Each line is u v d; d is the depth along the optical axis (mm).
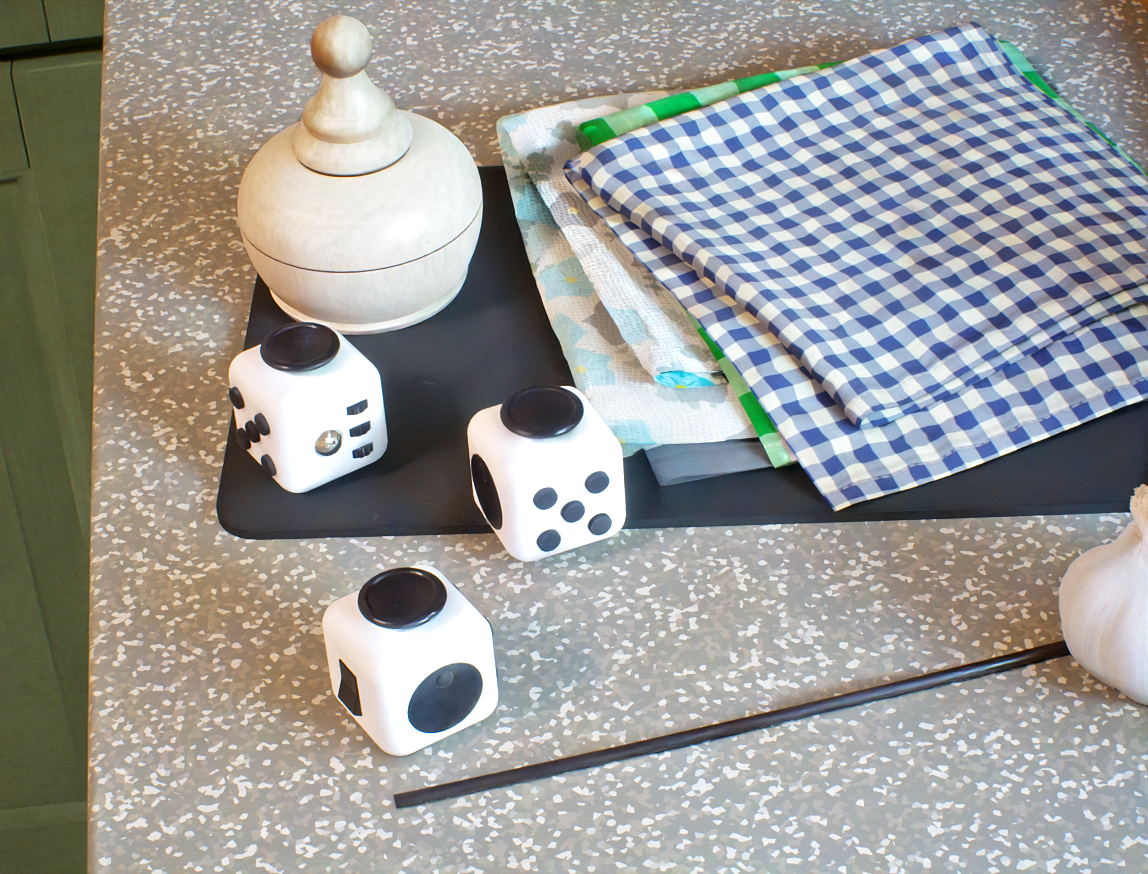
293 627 713
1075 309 770
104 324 821
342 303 790
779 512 733
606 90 906
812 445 742
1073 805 649
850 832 647
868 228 802
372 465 757
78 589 1578
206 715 690
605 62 919
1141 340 769
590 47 927
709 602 712
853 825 649
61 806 1686
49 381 1487
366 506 744
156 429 780
